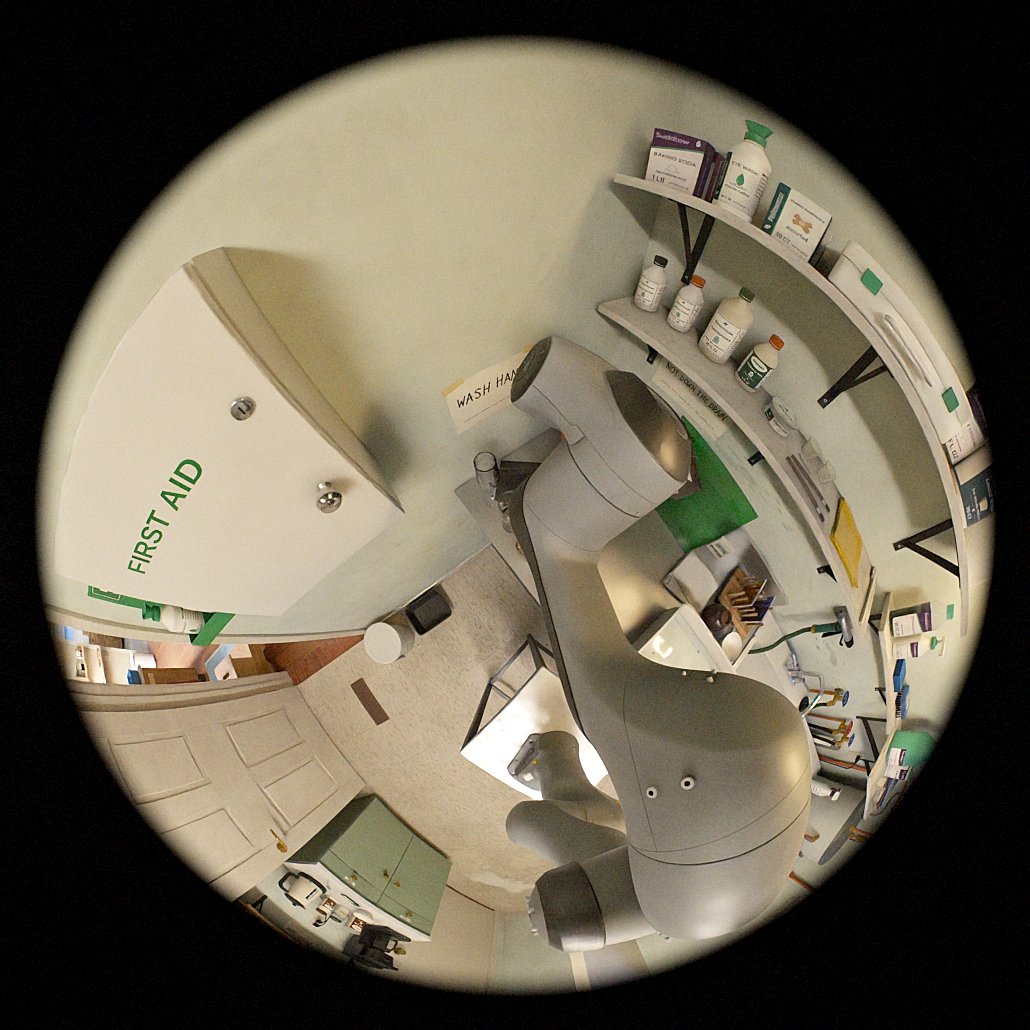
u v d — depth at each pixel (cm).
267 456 18.4
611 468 17.2
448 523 99.4
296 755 84.2
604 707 12.1
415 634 149.7
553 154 13.8
